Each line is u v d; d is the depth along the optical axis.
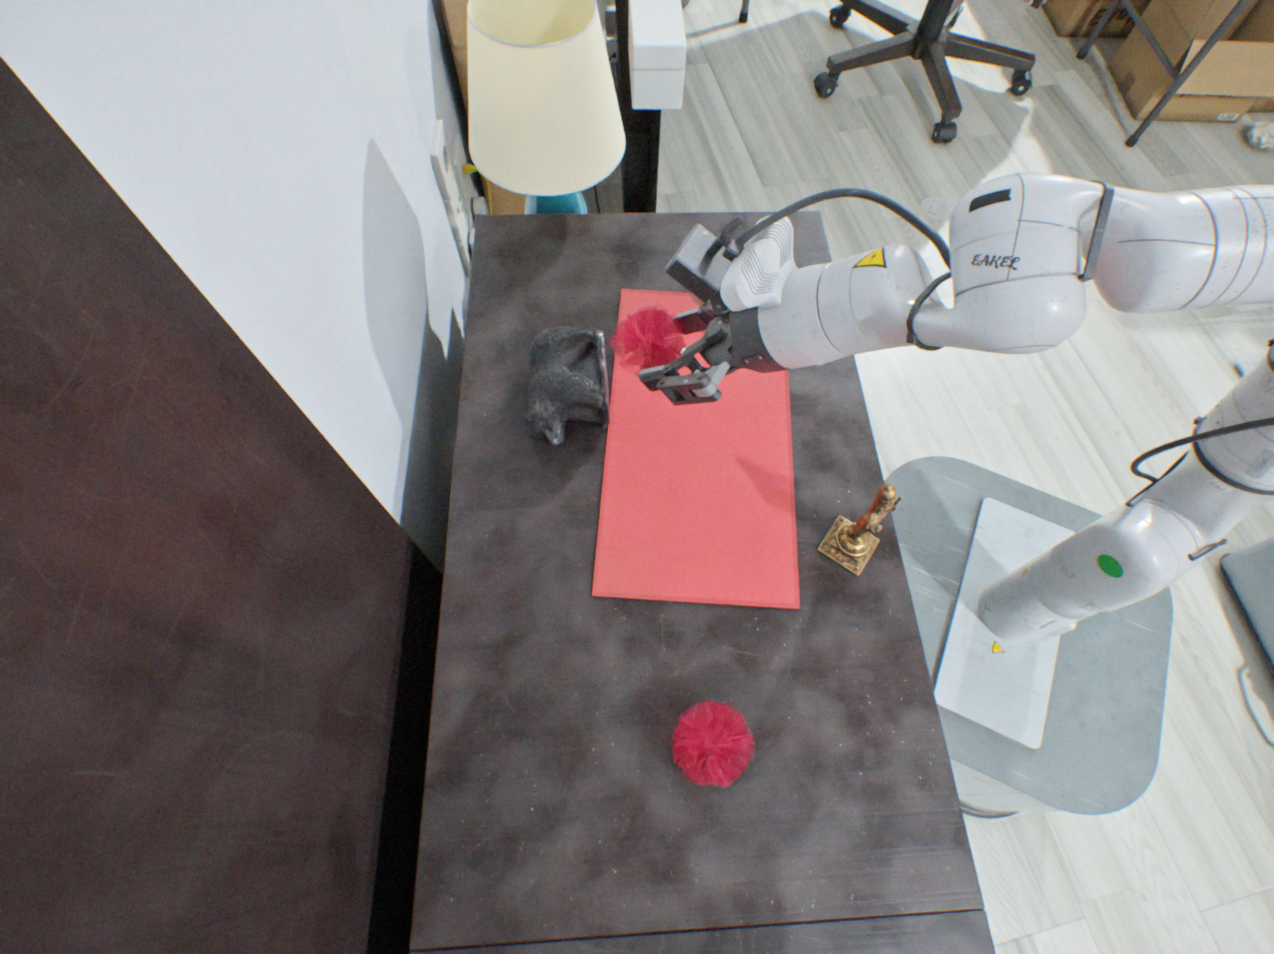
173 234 0.388
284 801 0.444
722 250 0.526
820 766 0.587
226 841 0.380
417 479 0.853
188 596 0.356
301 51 0.562
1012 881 1.105
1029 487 1.106
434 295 0.966
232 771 0.388
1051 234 0.374
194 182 0.410
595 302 0.817
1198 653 1.291
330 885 0.505
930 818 0.572
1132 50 2.043
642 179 1.458
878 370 1.571
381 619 0.630
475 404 0.745
